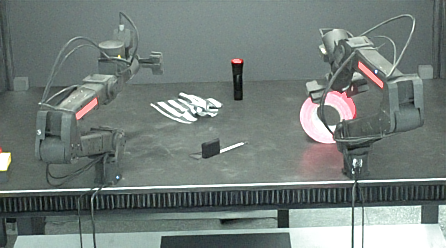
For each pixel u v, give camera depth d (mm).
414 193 2723
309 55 3525
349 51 2649
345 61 2612
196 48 3515
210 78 3548
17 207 2729
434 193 2724
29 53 3517
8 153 2840
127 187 2746
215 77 3547
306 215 4321
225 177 2789
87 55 3520
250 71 3541
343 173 2787
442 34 3465
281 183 2745
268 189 2716
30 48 3511
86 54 3519
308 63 3534
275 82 3525
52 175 2835
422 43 3514
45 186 2767
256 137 3055
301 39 3507
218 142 2926
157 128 3148
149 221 4310
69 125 2480
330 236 3588
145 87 3515
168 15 3479
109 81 2678
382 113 2512
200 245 3221
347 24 3492
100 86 2651
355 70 2665
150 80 3549
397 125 2488
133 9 3472
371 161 2863
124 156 2947
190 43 3509
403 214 4304
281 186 2731
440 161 2849
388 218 4273
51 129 2522
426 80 3499
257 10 3475
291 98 3368
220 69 3538
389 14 3482
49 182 2636
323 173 2795
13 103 3400
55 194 2725
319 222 4257
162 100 3386
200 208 2776
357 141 2575
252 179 2771
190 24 3489
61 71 3537
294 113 3236
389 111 2479
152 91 3474
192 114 3216
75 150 2513
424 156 2885
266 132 3091
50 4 3465
